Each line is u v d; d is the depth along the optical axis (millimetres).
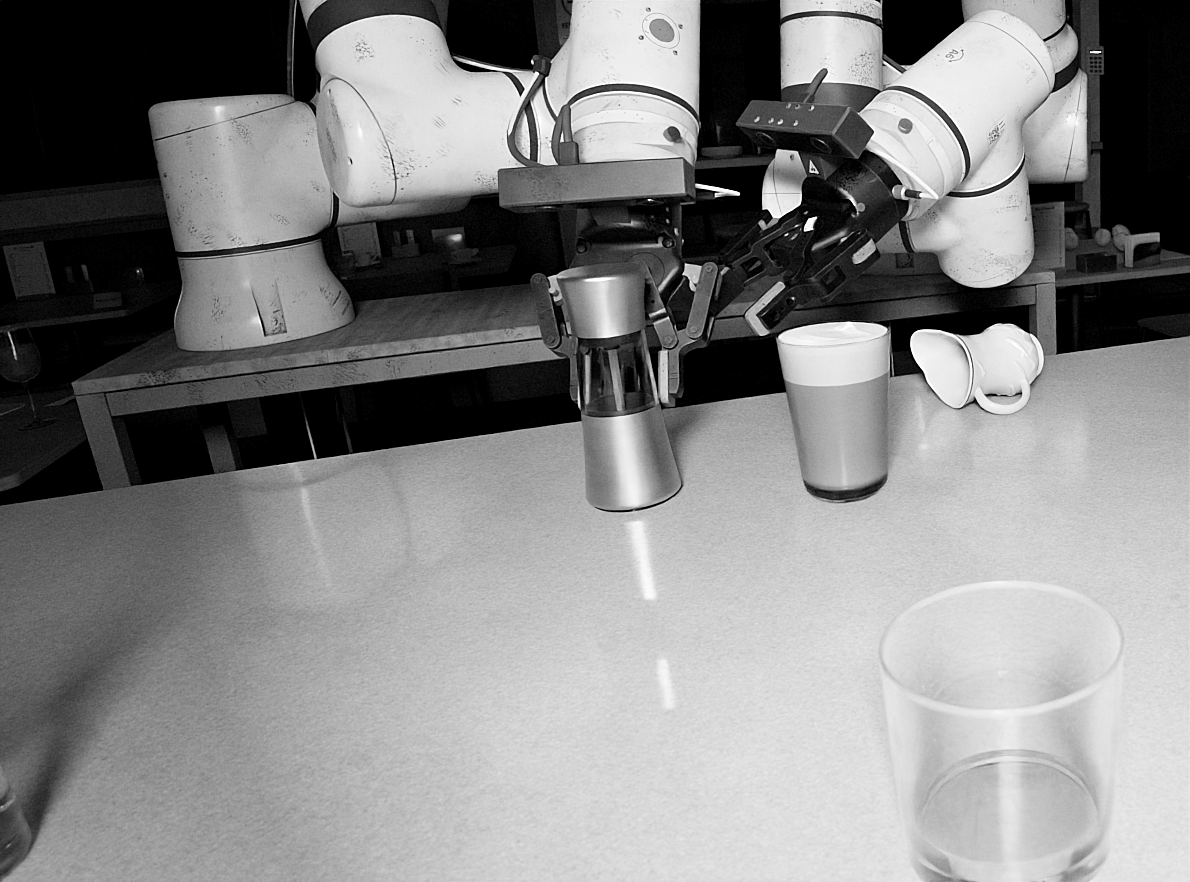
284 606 508
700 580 545
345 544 588
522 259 4316
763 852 340
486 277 4261
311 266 1053
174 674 437
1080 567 556
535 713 420
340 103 634
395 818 349
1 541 580
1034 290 1321
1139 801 365
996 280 942
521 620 500
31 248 3084
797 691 440
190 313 975
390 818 349
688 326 670
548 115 741
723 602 521
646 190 615
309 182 1024
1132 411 833
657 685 443
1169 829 350
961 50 780
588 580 545
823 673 454
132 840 324
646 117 675
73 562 553
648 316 684
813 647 477
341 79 647
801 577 549
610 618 503
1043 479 687
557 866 330
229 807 348
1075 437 772
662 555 576
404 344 1008
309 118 1030
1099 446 751
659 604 518
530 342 1066
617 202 622
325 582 537
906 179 742
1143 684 442
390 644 473
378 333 1046
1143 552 573
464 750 392
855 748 399
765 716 421
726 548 586
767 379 4549
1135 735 406
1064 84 1218
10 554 561
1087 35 5324
